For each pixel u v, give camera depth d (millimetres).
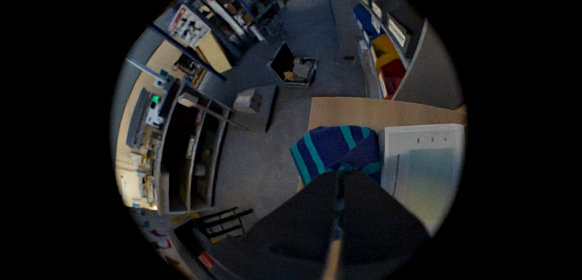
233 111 1759
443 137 61
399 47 165
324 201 52
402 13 110
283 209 52
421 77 141
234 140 1561
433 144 72
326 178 76
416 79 156
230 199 1317
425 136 83
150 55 2600
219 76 2095
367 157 124
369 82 644
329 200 52
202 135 1722
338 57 1283
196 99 735
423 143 84
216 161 1536
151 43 2297
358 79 1101
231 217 875
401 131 111
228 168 1469
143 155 3130
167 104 837
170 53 3757
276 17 2382
